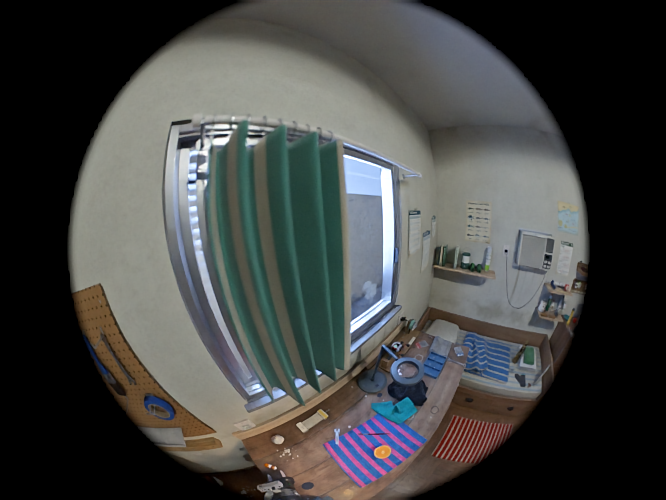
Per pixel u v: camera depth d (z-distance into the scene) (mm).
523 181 615
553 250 378
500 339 908
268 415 419
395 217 847
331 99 440
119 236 131
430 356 775
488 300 1115
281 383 332
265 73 266
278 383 351
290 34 229
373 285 791
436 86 556
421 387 556
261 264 331
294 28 214
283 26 185
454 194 1296
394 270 916
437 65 349
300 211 315
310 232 310
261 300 228
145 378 118
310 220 303
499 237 978
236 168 192
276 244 279
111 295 105
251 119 212
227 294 266
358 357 776
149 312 190
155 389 129
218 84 199
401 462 173
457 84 436
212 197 231
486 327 1093
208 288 365
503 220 912
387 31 209
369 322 817
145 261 189
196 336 274
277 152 225
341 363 440
